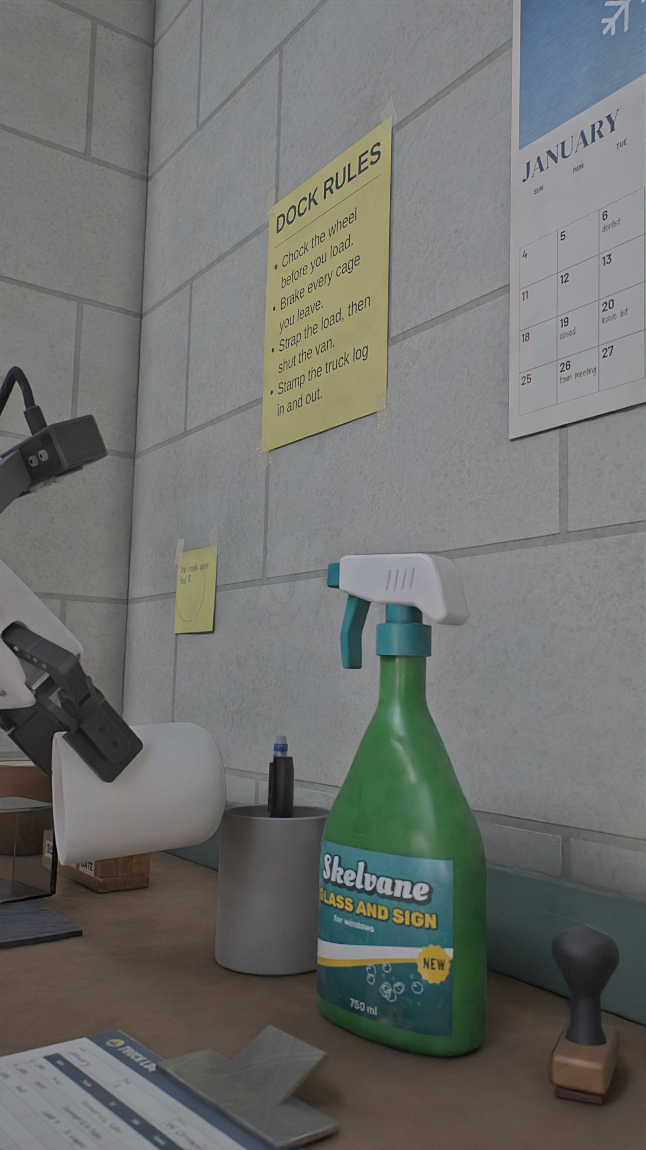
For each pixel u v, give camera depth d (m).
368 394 0.872
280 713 0.950
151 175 1.349
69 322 1.272
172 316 1.249
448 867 0.495
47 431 0.537
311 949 0.628
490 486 0.732
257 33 1.118
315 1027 0.528
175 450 1.207
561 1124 0.420
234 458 1.076
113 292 1.312
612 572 0.631
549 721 0.664
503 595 0.711
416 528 0.801
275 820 0.627
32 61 1.272
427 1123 0.416
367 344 0.880
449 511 0.768
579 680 0.645
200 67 1.242
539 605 0.681
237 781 1.008
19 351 1.229
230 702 1.035
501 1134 0.408
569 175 0.691
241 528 1.049
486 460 0.738
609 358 0.645
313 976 0.620
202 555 1.117
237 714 1.020
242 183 1.117
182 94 1.283
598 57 0.680
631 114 0.650
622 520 0.628
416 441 0.811
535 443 0.698
